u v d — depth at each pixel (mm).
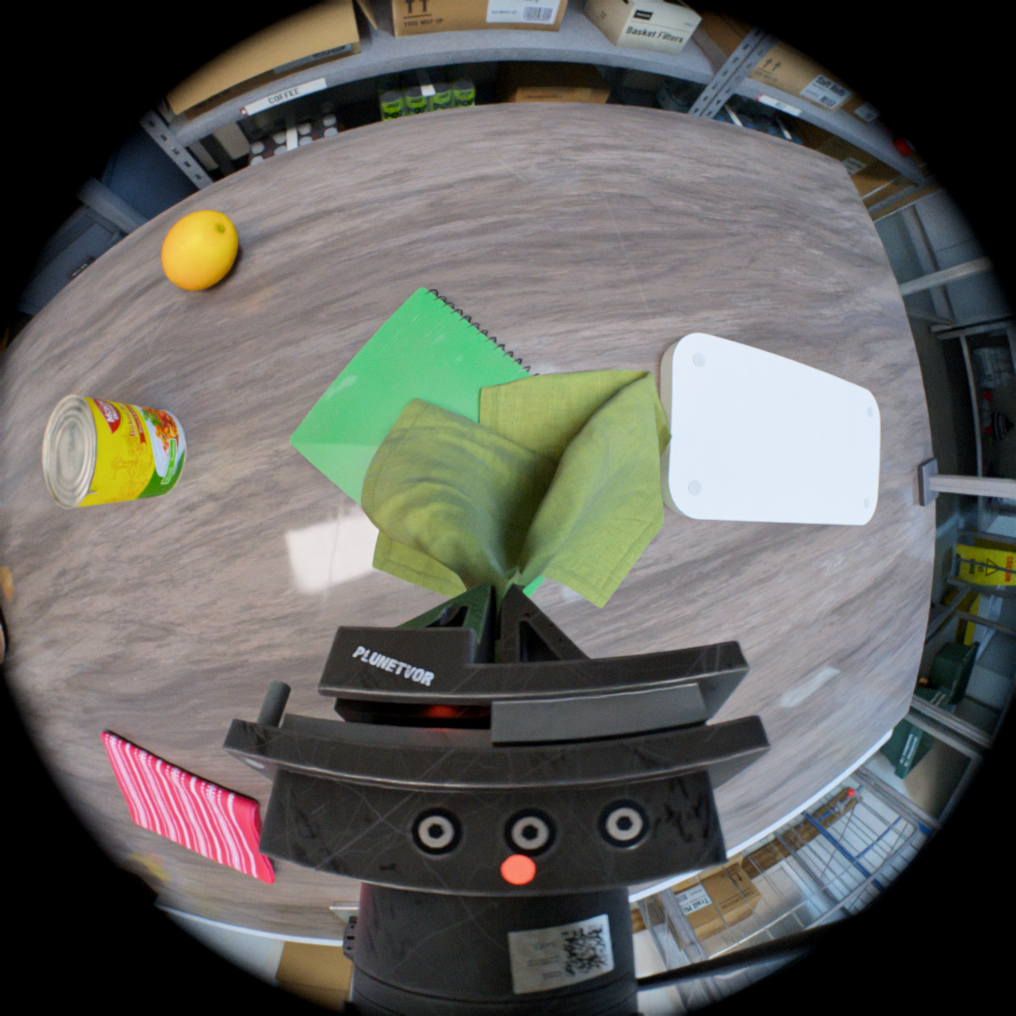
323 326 253
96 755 243
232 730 55
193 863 273
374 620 279
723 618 320
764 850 1064
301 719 67
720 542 312
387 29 348
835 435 299
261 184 227
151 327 227
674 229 280
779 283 299
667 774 51
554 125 255
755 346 300
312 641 274
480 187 256
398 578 279
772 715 348
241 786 275
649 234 278
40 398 204
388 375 253
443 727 75
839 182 302
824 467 299
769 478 290
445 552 142
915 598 380
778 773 366
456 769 53
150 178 414
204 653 261
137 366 229
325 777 54
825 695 361
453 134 246
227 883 283
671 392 273
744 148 280
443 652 73
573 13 384
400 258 255
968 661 1040
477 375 261
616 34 378
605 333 281
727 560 315
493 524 185
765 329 300
